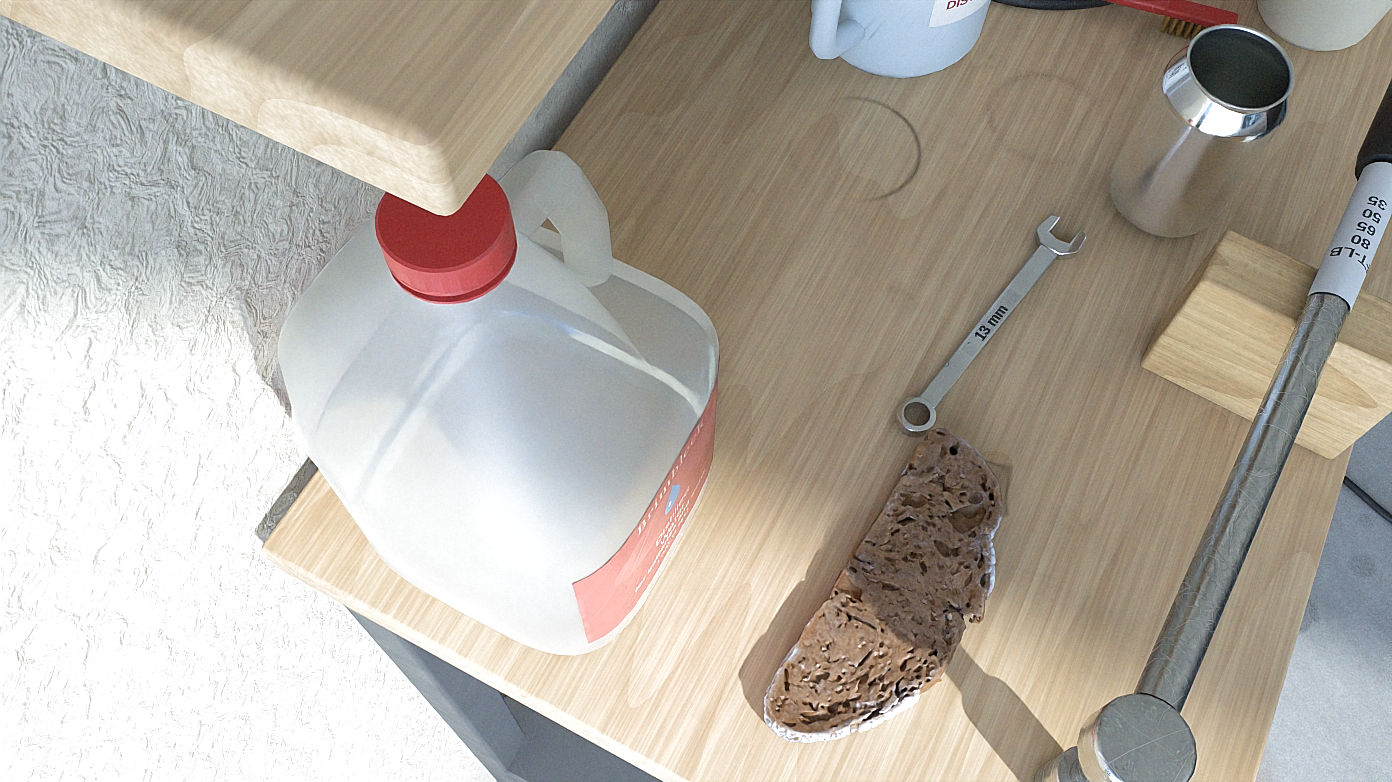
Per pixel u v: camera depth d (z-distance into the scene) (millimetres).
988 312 659
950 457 607
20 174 381
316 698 794
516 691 569
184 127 441
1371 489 1590
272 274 534
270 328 551
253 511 610
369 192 579
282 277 542
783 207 698
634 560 509
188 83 186
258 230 510
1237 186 649
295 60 172
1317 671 1477
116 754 590
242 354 540
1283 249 686
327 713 824
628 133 723
